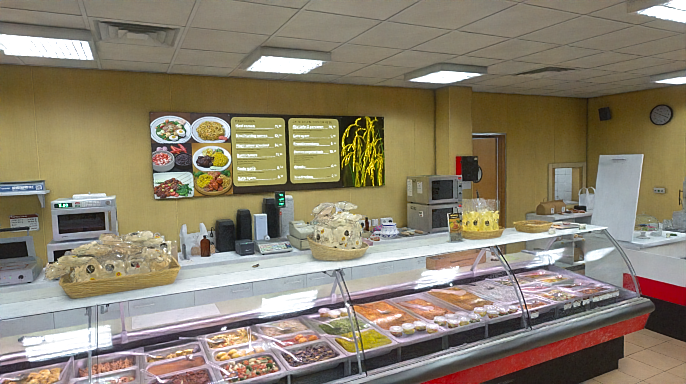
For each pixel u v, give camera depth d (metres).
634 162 4.485
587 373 3.486
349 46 3.556
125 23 2.858
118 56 3.681
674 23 3.158
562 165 7.084
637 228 4.632
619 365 3.718
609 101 6.974
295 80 4.988
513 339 2.770
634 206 4.434
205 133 4.579
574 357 3.356
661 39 3.584
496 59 4.169
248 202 4.845
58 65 3.949
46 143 3.986
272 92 4.899
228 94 4.686
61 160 4.044
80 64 3.934
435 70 4.316
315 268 2.562
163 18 2.752
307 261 2.745
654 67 4.800
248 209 4.850
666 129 6.260
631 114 6.682
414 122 5.775
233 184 4.738
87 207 3.615
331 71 4.552
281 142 4.948
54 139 4.011
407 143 5.745
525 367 2.900
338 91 5.261
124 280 2.171
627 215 4.485
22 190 3.808
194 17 2.748
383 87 5.536
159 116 4.373
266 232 4.627
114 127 4.222
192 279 2.392
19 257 3.598
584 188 7.361
